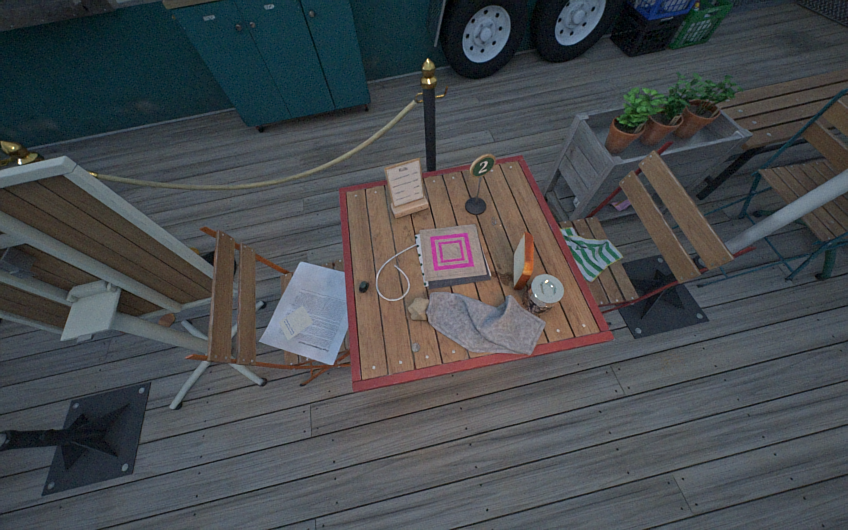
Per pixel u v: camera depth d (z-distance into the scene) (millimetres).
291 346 1097
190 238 1956
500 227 957
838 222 1191
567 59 2555
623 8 2497
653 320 1495
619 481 1210
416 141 2242
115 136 2518
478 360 768
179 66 2225
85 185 711
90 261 902
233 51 1840
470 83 2537
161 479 1320
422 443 1319
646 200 1014
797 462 1201
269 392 1463
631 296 1101
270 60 1925
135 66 2168
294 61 1959
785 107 1526
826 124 1447
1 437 1086
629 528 1141
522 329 787
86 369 1579
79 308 980
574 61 2586
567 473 1234
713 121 1347
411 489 1243
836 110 1050
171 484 1309
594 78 2456
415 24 2317
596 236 1230
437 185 1059
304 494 1260
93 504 1293
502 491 1220
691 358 1409
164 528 1237
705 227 846
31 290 914
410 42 2420
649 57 2542
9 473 1371
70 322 958
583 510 1175
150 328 1142
